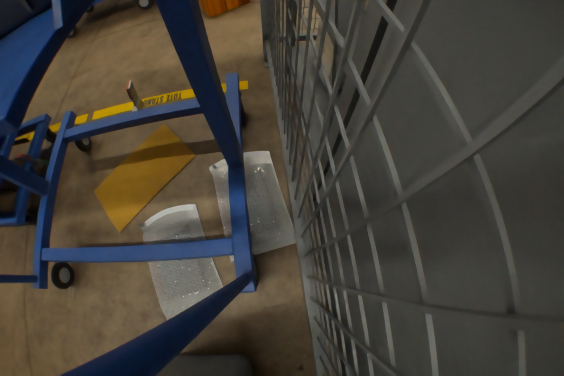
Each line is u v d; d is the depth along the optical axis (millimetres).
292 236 686
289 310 608
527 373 61
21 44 83
